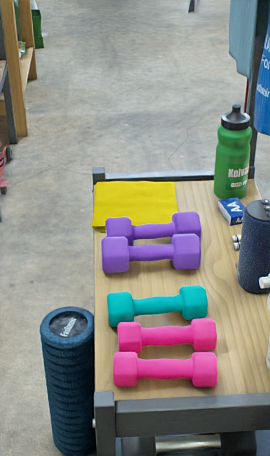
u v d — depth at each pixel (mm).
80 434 1816
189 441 1285
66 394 1721
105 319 1150
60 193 3063
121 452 1293
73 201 3004
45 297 2452
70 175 3200
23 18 3990
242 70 1176
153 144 3459
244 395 991
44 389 2084
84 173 3214
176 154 3365
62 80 4200
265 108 1038
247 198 1473
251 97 1433
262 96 1040
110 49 4666
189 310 1114
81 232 2799
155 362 1009
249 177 1544
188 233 1284
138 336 1052
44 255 2668
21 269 2593
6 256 2665
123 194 1454
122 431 992
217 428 1000
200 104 3872
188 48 4666
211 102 3894
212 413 980
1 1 3142
